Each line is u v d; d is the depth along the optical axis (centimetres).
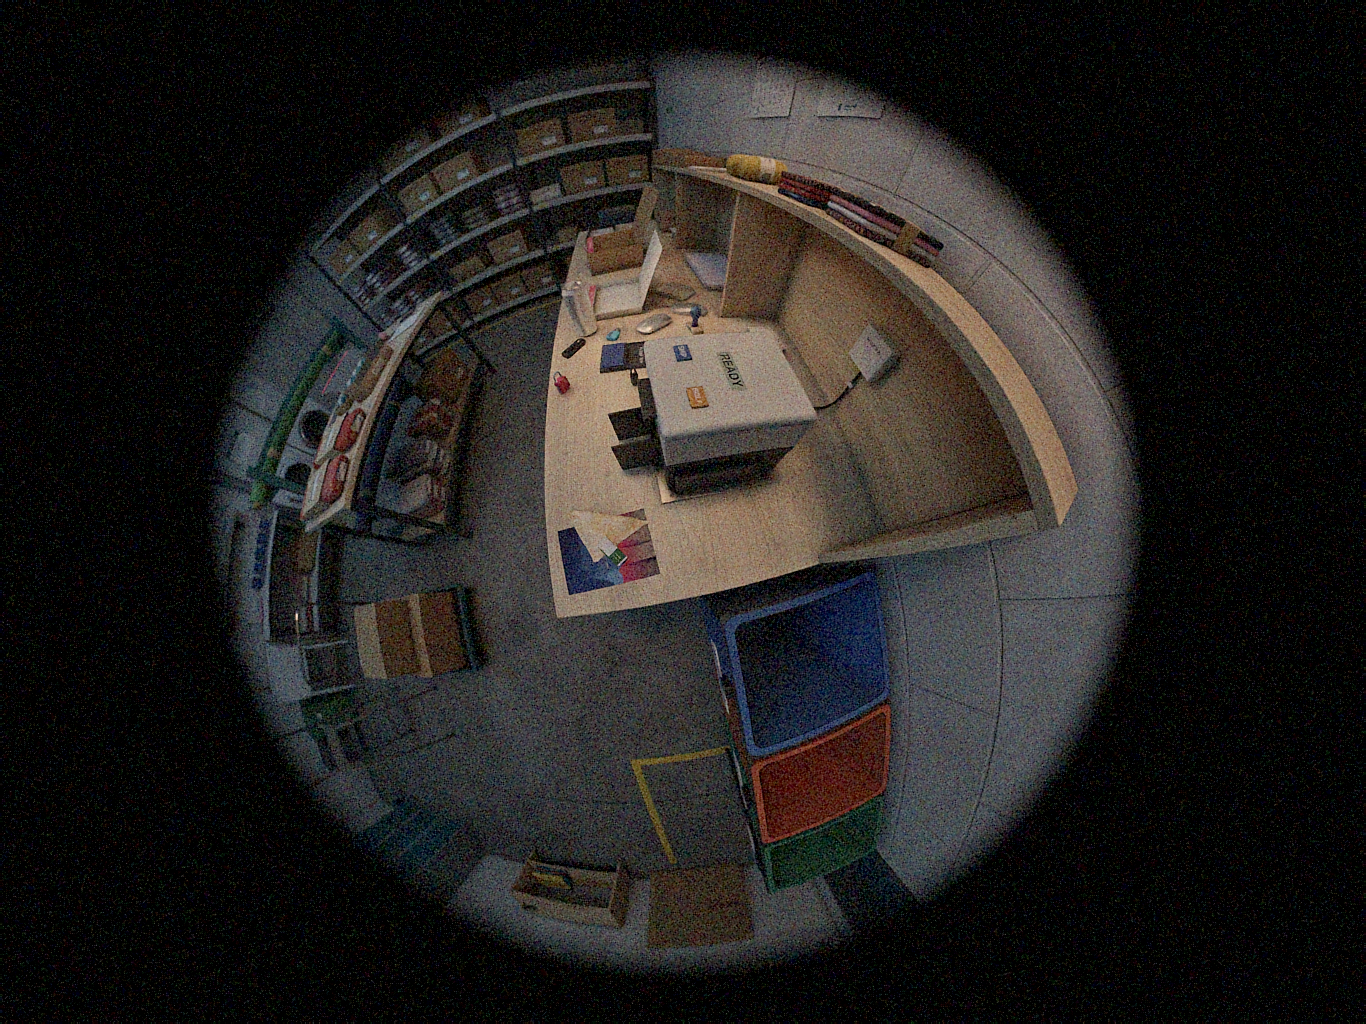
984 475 18.6
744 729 36.7
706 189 48.4
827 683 50.9
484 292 163.1
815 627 69.5
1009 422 7.9
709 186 47.1
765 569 41.4
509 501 139.2
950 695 22.4
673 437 27.5
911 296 11.9
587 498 44.9
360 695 88.9
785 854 30.5
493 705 104.9
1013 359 9.8
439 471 115.8
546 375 166.2
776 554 42.1
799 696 49.8
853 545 37.5
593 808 86.8
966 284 11.4
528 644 117.1
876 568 46.5
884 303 25.4
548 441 48.3
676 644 118.8
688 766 98.4
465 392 139.8
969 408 18.6
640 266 69.7
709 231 67.8
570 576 41.1
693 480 39.3
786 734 37.2
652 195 45.3
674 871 66.4
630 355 54.2
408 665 66.6
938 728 22.5
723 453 34.1
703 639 119.4
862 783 33.0
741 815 85.3
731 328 57.6
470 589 119.8
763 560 41.8
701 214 59.6
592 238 65.6
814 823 27.3
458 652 95.2
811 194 15.4
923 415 27.1
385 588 120.8
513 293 179.2
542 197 94.4
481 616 120.2
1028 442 6.7
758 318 59.4
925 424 27.2
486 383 168.2
